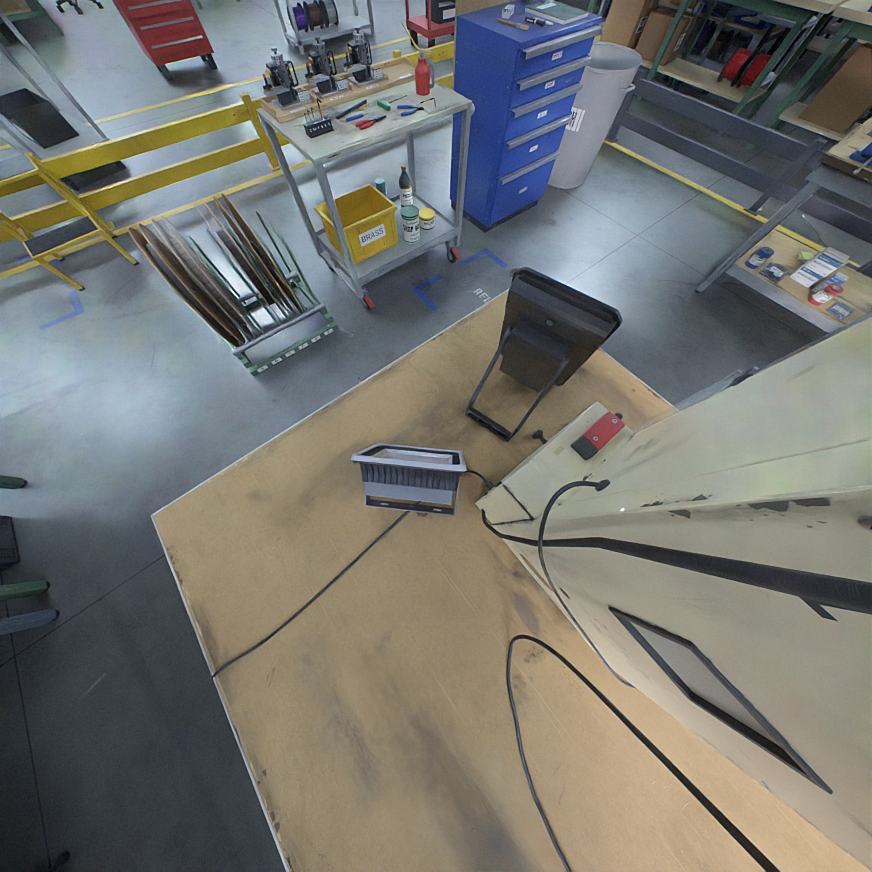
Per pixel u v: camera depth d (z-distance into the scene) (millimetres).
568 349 535
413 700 489
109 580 1213
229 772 983
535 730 475
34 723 1029
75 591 1196
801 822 435
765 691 162
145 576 1220
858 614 95
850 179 1256
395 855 418
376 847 421
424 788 446
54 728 1024
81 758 993
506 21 1390
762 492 100
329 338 1749
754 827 433
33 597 1185
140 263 2001
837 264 1532
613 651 388
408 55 2525
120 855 905
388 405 719
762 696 168
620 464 264
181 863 900
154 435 1481
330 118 1197
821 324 1603
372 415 707
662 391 1620
